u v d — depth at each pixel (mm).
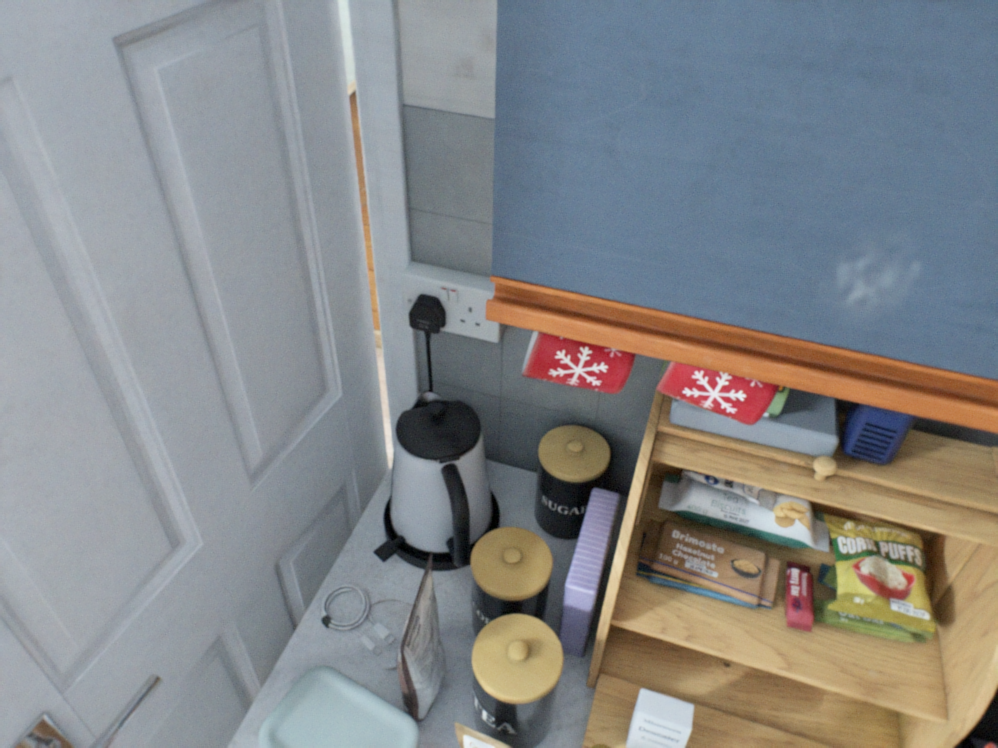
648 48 484
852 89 461
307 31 822
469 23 830
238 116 769
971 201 481
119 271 690
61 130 596
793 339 585
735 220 539
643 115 512
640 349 623
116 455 758
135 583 845
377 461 1333
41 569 715
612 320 641
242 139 784
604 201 562
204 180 753
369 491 1341
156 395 782
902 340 558
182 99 697
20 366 628
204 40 705
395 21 845
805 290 557
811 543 950
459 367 1166
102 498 759
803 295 560
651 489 1055
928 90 449
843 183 499
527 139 550
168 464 836
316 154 903
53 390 665
